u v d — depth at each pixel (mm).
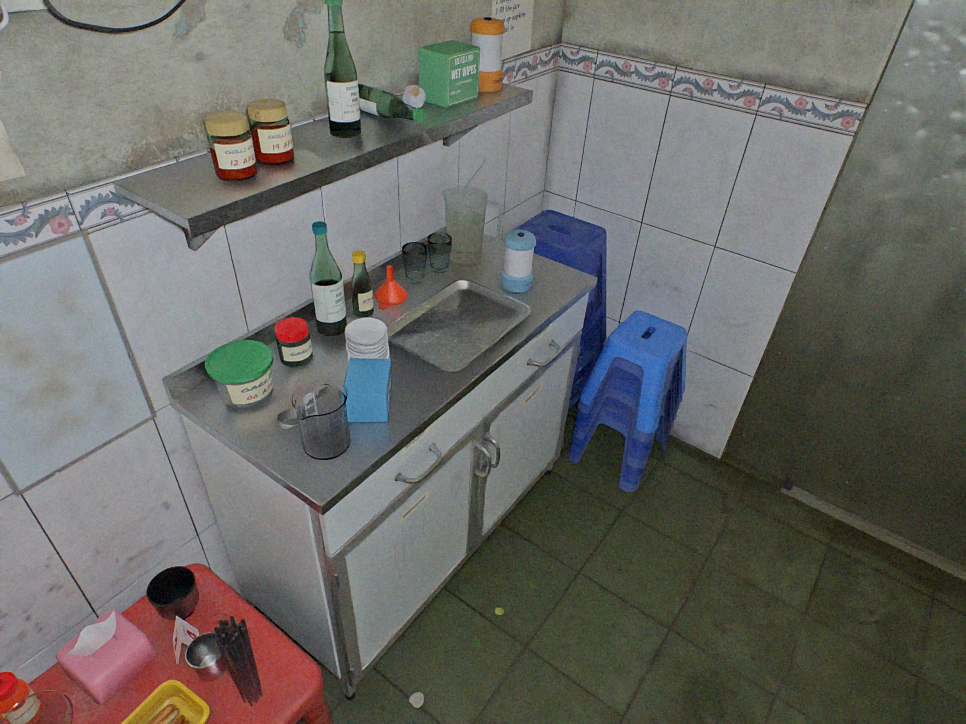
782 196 1796
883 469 2059
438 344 1488
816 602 1931
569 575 1959
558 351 1672
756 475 2323
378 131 1293
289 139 1125
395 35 1409
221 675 1236
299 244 1427
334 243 1515
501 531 2075
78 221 1028
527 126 2002
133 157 1056
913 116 1569
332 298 1426
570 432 2449
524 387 1687
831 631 1860
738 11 1643
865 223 1743
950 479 1948
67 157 977
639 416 2036
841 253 1816
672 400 2219
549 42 1911
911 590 1981
